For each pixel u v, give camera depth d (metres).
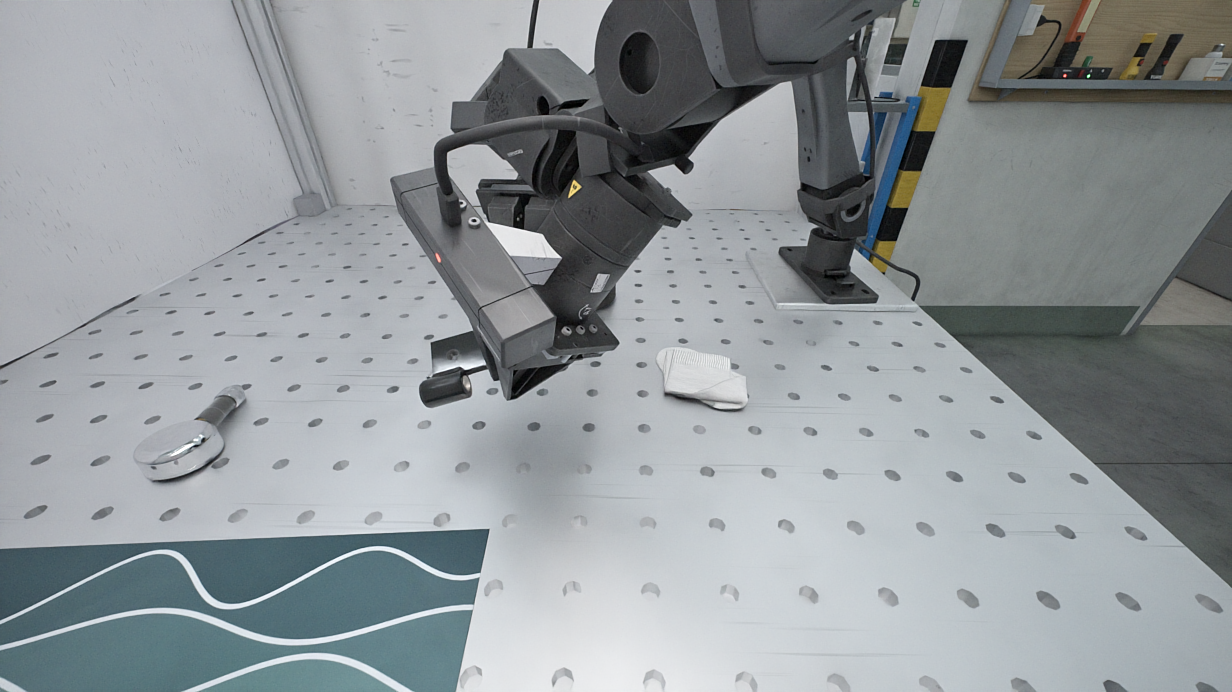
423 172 0.253
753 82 0.181
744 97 0.227
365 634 0.277
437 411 0.447
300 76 0.883
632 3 0.194
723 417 0.443
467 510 0.353
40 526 0.338
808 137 0.568
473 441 0.414
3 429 0.422
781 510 0.355
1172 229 1.895
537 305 0.219
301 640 0.274
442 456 0.399
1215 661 0.269
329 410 0.447
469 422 0.435
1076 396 1.797
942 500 0.364
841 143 0.557
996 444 0.416
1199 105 1.640
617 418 0.441
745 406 0.457
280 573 0.309
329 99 0.904
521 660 0.267
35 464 0.393
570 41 0.842
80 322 0.577
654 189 0.257
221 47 0.770
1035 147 1.713
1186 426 1.658
